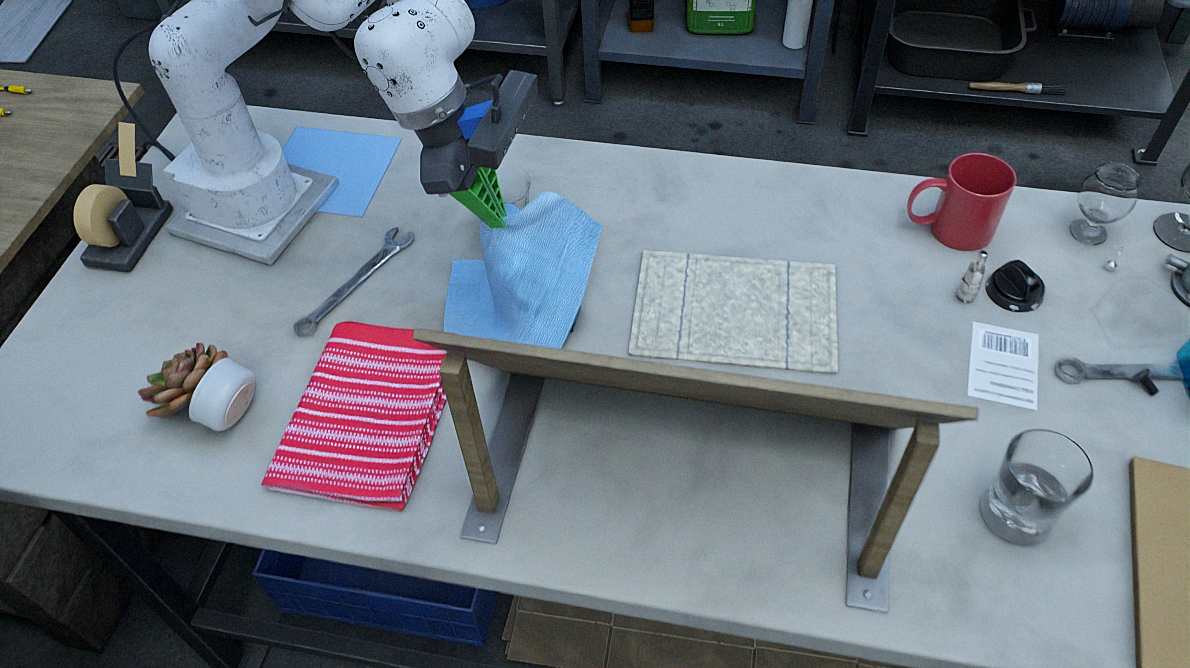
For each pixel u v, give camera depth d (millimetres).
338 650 1482
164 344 1171
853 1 2861
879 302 1171
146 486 1044
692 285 1193
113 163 1267
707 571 957
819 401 785
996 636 905
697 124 2607
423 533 996
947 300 1169
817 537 976
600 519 998
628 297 1191
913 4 2605
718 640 1691
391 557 981
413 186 1336
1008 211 1261
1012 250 1217
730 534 982
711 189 1309
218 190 1209
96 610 1693
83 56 2919
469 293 1203
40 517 1543
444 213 1299
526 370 1009
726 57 2505
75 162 1365
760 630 929
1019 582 938
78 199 1195
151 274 1247
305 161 1377
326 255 1257
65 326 1195
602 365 767
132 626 1759
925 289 1181
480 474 939
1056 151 2484
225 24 1108
